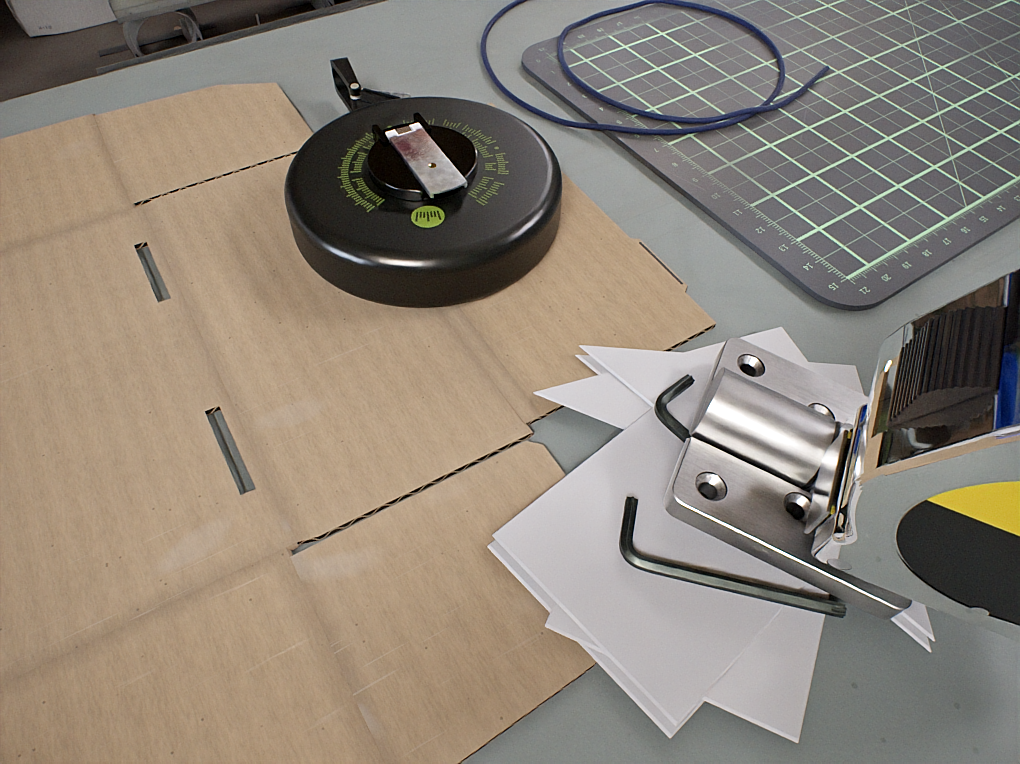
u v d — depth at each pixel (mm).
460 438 245
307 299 281
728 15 415
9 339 267
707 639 204
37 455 238
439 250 261
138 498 229
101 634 204
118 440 242
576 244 302
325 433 245
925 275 297
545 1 432
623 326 275
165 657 200
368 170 285
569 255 298
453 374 261
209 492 231
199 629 205
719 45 399
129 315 275
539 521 222
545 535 220
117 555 218
